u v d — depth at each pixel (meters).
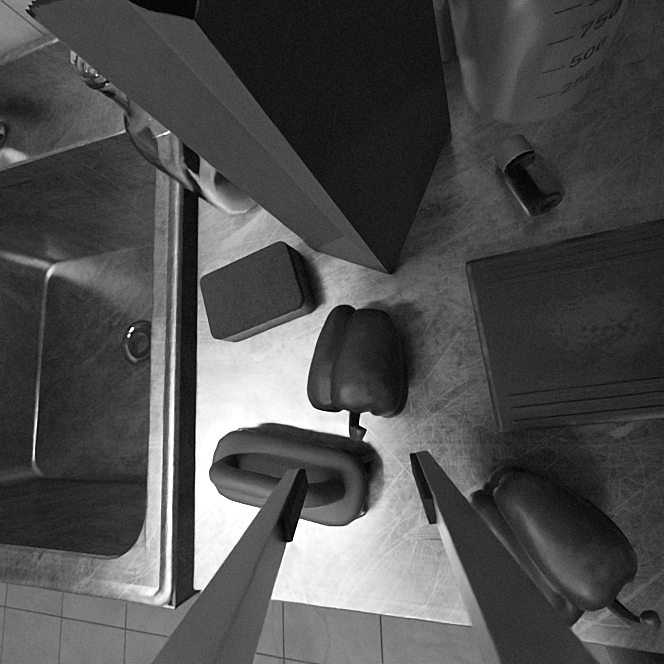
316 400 0.311
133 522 0.536
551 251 0.311
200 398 0.416
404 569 0.330
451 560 0.084
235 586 0.075
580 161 0.328
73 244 0.833
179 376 0.431
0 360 0.830
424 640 1.128
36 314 0.904
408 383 0.323
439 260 0.355
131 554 0.418
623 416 0.282
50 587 0.445
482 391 0.329
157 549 0.409
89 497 0.675
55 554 0.451
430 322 0.350
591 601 0.227
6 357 0.841
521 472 0.270
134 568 0.415
